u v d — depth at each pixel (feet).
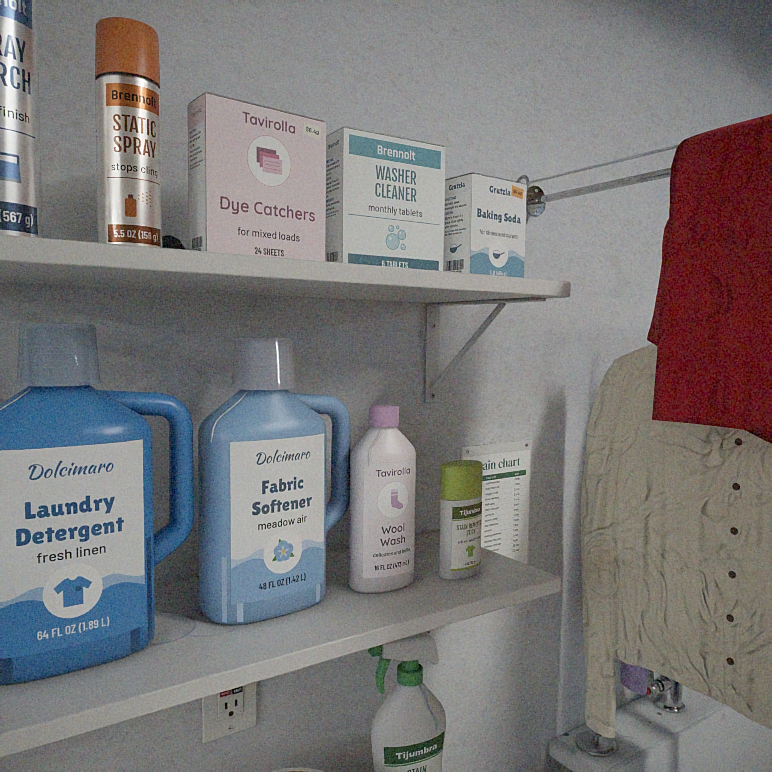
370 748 3.123
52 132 2.211
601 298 3.823
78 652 1.836
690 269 2.419
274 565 2.184
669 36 4.005
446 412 3.239
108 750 2.452
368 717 3.104
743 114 4.511
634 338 4.018
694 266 2.411
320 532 2.309
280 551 2.193
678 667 3.187
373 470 2.390
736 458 2.892
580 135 3.631
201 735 2.650
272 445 2.150
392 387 3.050
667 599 3.220
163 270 1.689
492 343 3.376
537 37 3.403
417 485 3.171
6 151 1.657
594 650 3.576
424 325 3.128
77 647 1.834
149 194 1.848
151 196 1.854
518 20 3.323
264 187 2.045
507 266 2.615
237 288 2.285
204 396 2.561
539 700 3.765
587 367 3.797
